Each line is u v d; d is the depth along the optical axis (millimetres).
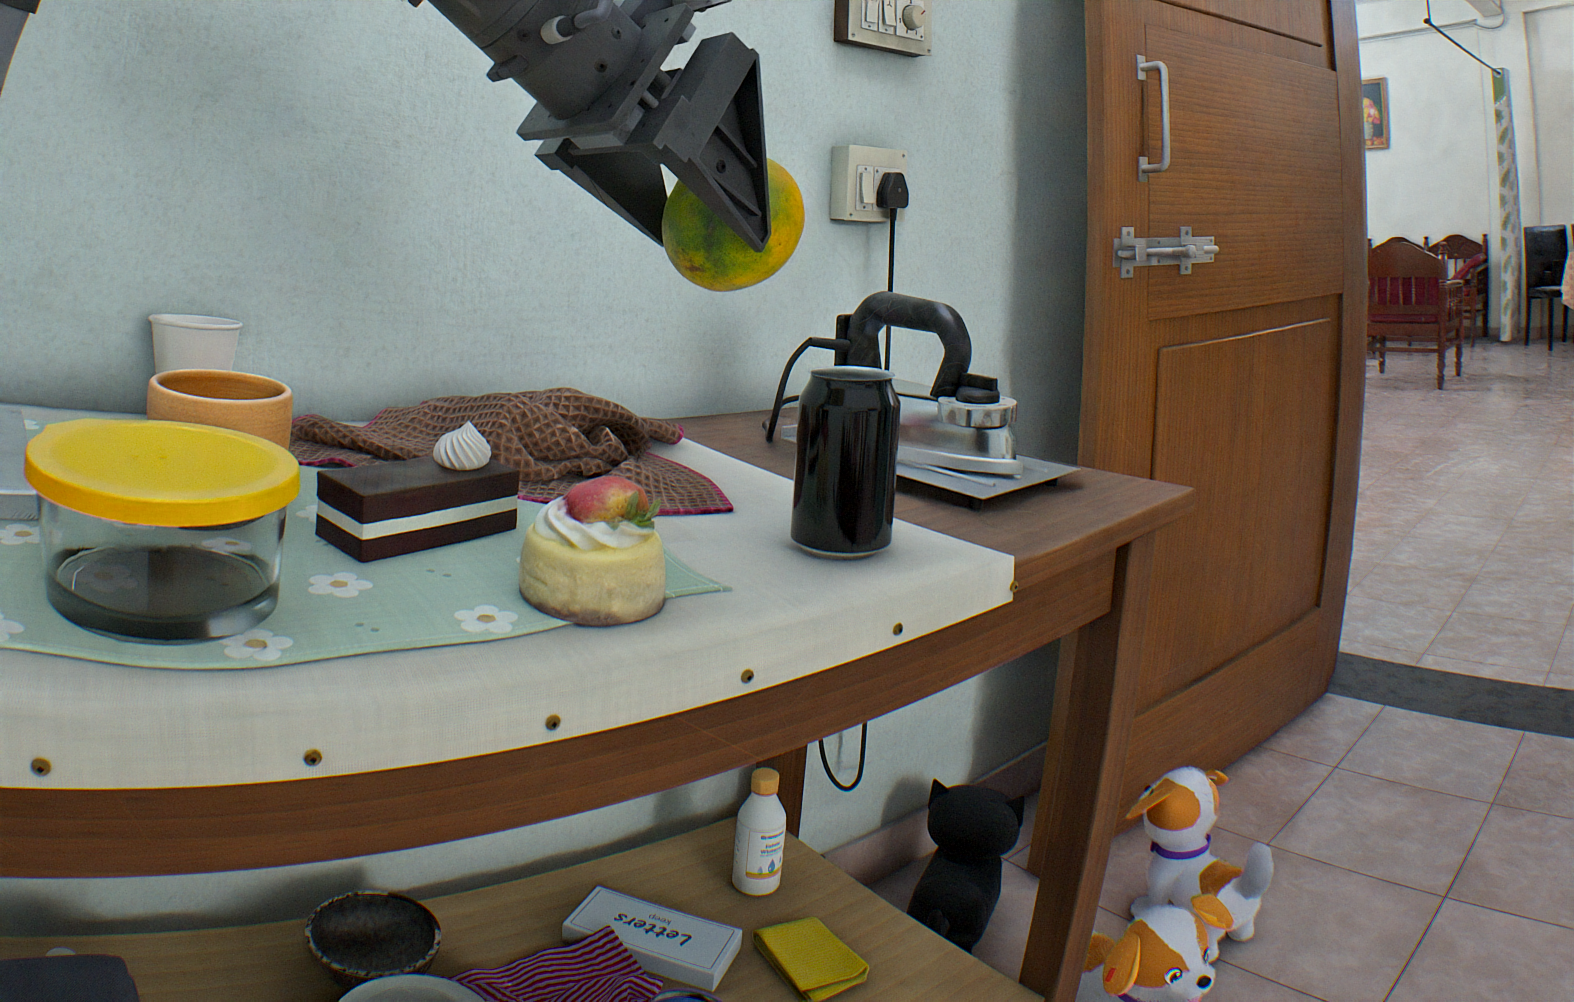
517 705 342
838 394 542
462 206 898
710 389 1022
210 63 781
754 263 463
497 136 931
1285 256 1437
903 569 508
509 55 428
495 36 423
